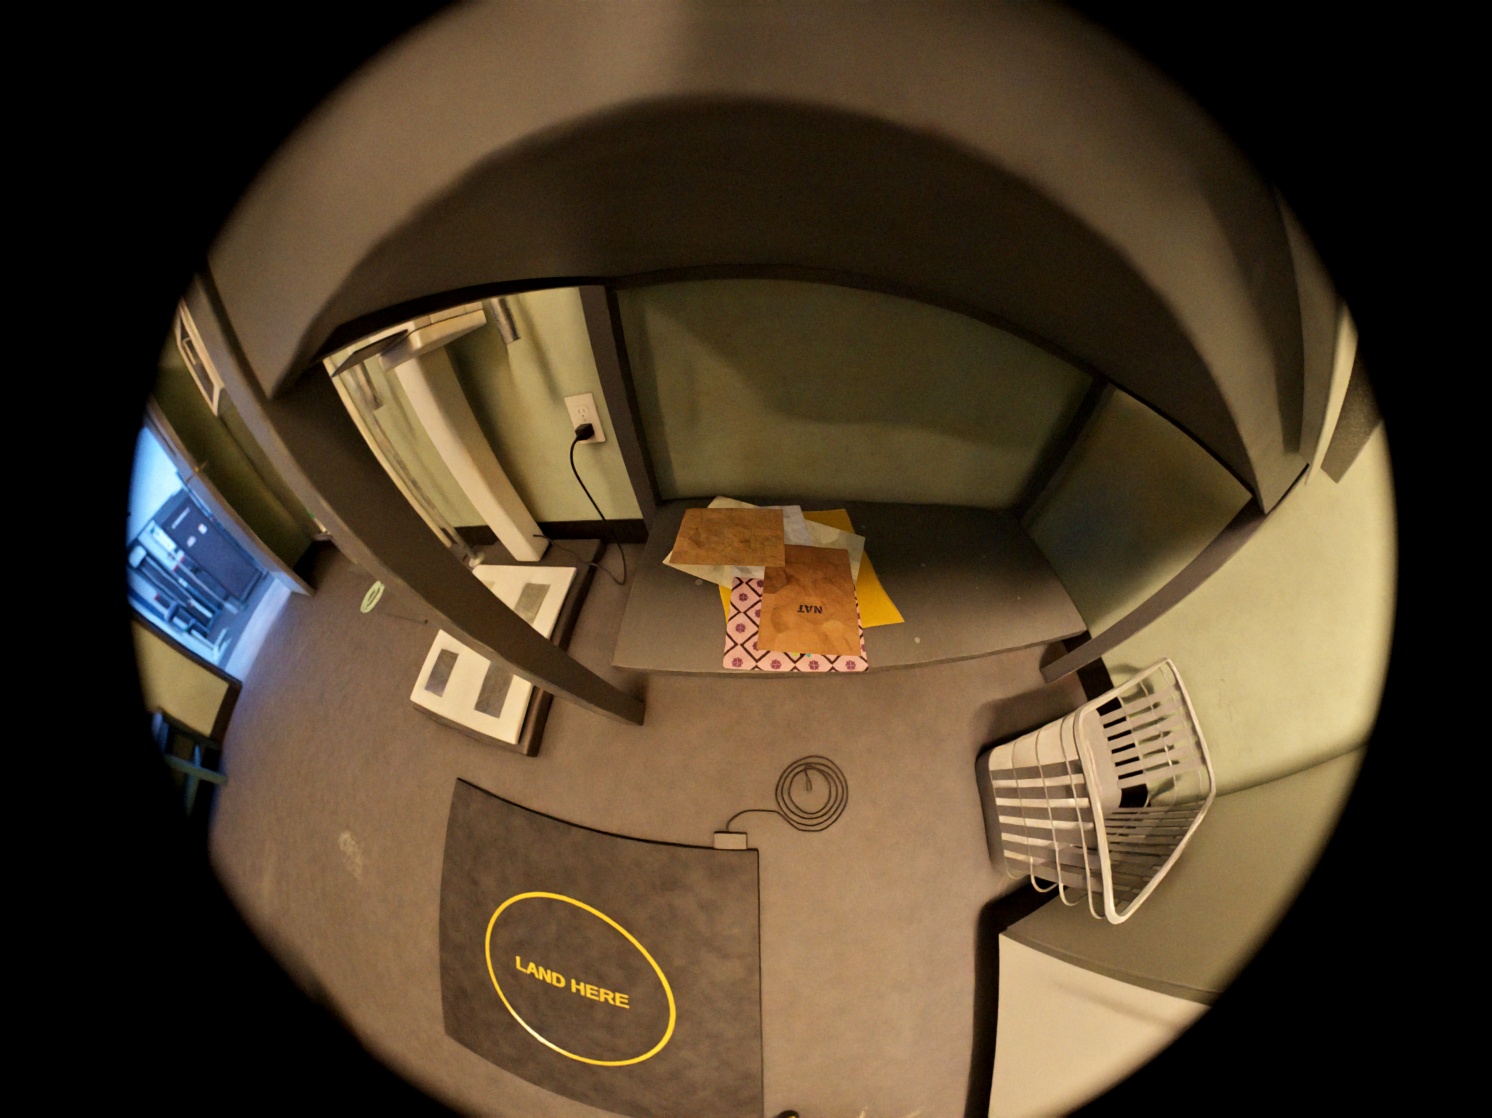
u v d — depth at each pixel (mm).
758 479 655
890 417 528
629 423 459
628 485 653
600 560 766
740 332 409
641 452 511
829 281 303
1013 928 133
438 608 127
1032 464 581
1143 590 348
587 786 396
